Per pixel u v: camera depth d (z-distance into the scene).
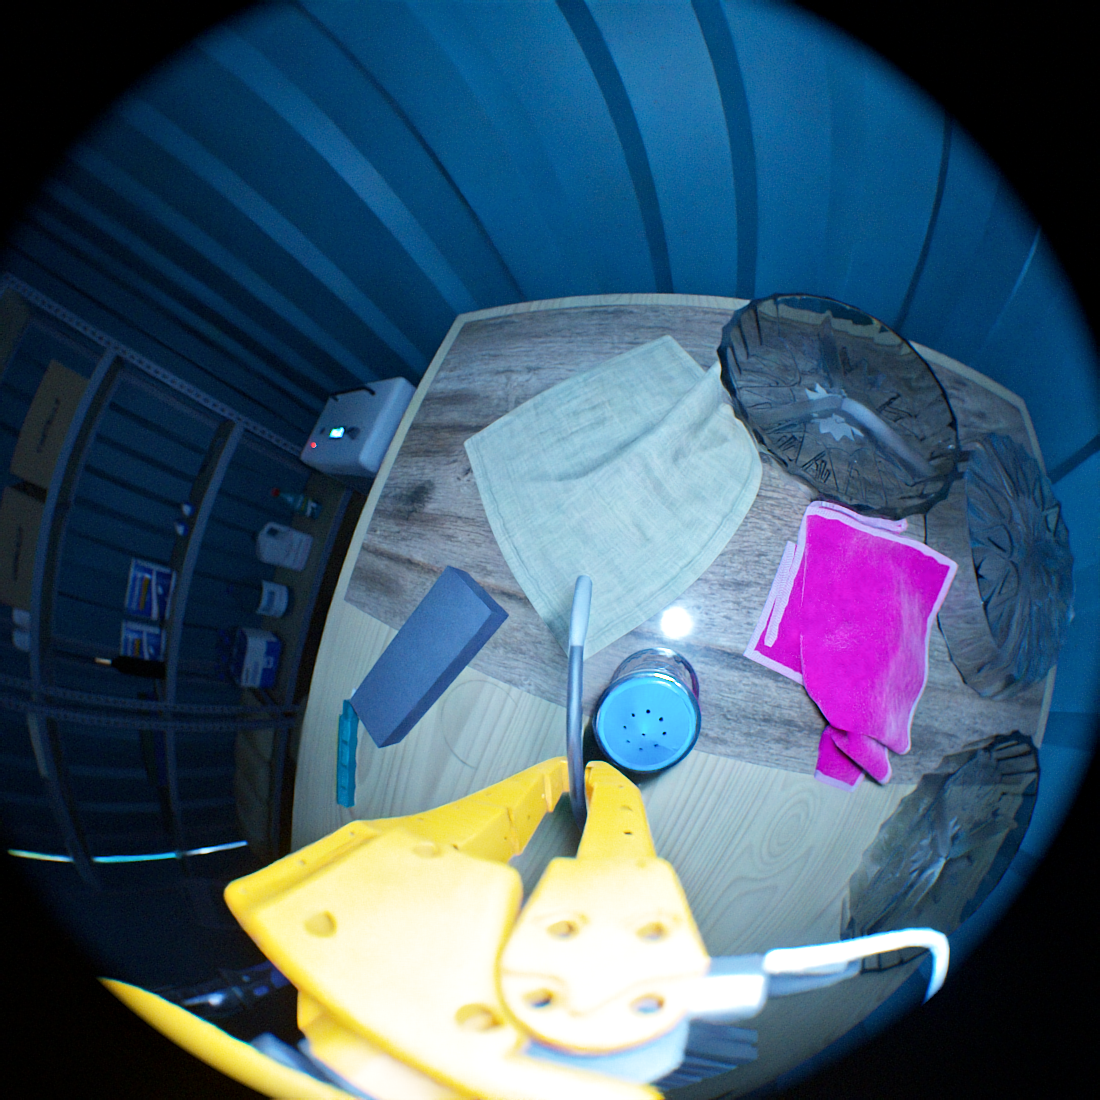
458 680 0.235
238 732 1.297
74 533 0.548
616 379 0.249
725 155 0.167
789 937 0.073
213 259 0.424
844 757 0.114
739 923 0.099
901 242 0.118
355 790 0.244
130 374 0.632
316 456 0.762
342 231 0.406
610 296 0.283
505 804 0.066
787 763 0.133
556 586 0.224
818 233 0.212
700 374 0.221
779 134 0.109
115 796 0.534
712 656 0.173
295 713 1.342
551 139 0.234
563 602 0.219
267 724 1.159
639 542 0.209
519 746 0.204
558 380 0.274
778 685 0.151
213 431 1.091
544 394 0.274
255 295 0.587
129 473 0.760
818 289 0.294
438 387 0.338
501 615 0.222
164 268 0.400
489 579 0.247
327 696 0.287
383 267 0.505
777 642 0.153
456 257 0.497
